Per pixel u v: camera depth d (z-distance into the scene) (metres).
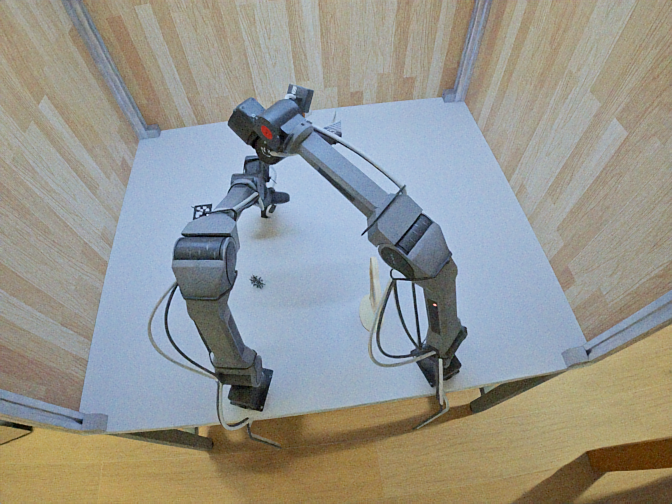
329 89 1.270
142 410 0.788
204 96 1.226
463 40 1.166
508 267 0.950
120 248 1.034
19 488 1.380
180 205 1.112
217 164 1.203
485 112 1.188
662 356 1.583
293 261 0.987
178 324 0.900
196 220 0.577
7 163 0.668
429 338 0.677
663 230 0.591
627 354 1.602
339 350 0.850
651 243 0.620
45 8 0.799
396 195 0.534
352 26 1.089
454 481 1.375
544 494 1.325
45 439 1.495
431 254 0.534
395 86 1.292
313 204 1.091
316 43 1.122
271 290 0.942
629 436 1.411
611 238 0.720
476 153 1.183
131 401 0.800
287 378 0.820
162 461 1.450
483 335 0.854
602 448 1.299
